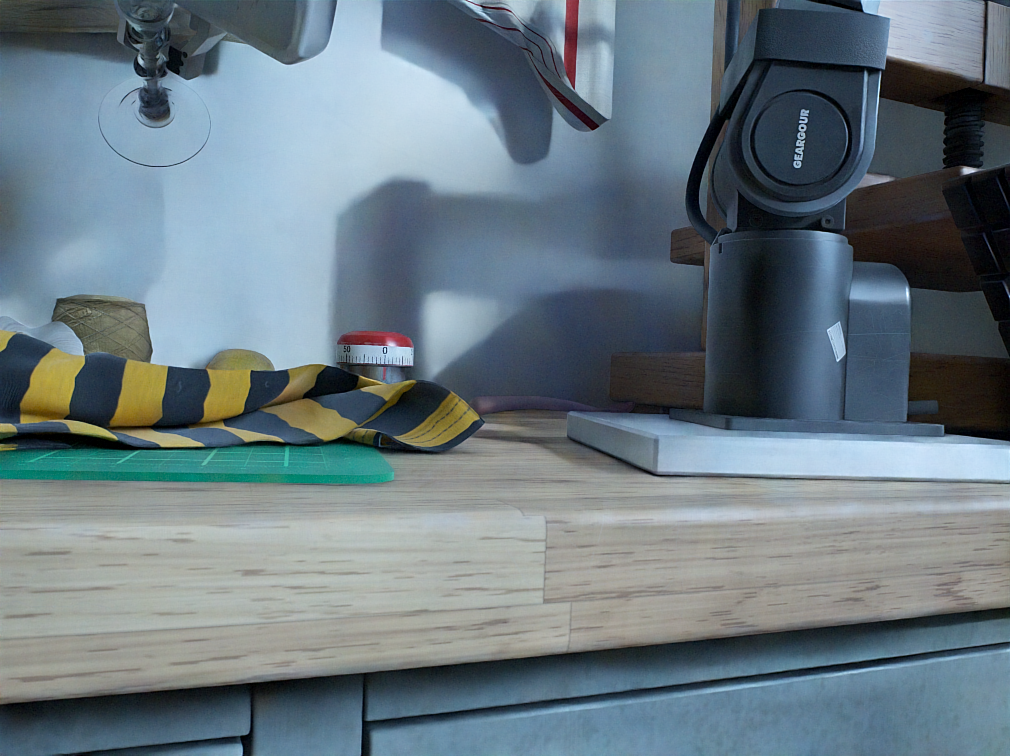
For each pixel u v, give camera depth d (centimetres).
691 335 93.1
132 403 34.4
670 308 92.0
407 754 24.5
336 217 78.3
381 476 27.2
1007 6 67.4
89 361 34.6
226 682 20.2
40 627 18.6
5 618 18.3
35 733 20.9
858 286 39.2
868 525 27.4
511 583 22.8
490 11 76.8
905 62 63.3
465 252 83.1
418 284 81.4
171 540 19.6
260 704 22.9
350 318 79.1
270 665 20.5
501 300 84.7
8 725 20.6
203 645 19.9
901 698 31.6
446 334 82.6
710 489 28.9
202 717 22.4
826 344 38.0
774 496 27.8
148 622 19.4
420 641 21.9
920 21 63.7
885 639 31.2
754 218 38.4
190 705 22.2
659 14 90.5
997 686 33.5
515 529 22.8
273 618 20.5
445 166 82.1
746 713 28.9
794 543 26.3
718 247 40.1
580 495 26.3
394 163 80.2
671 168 91.5
